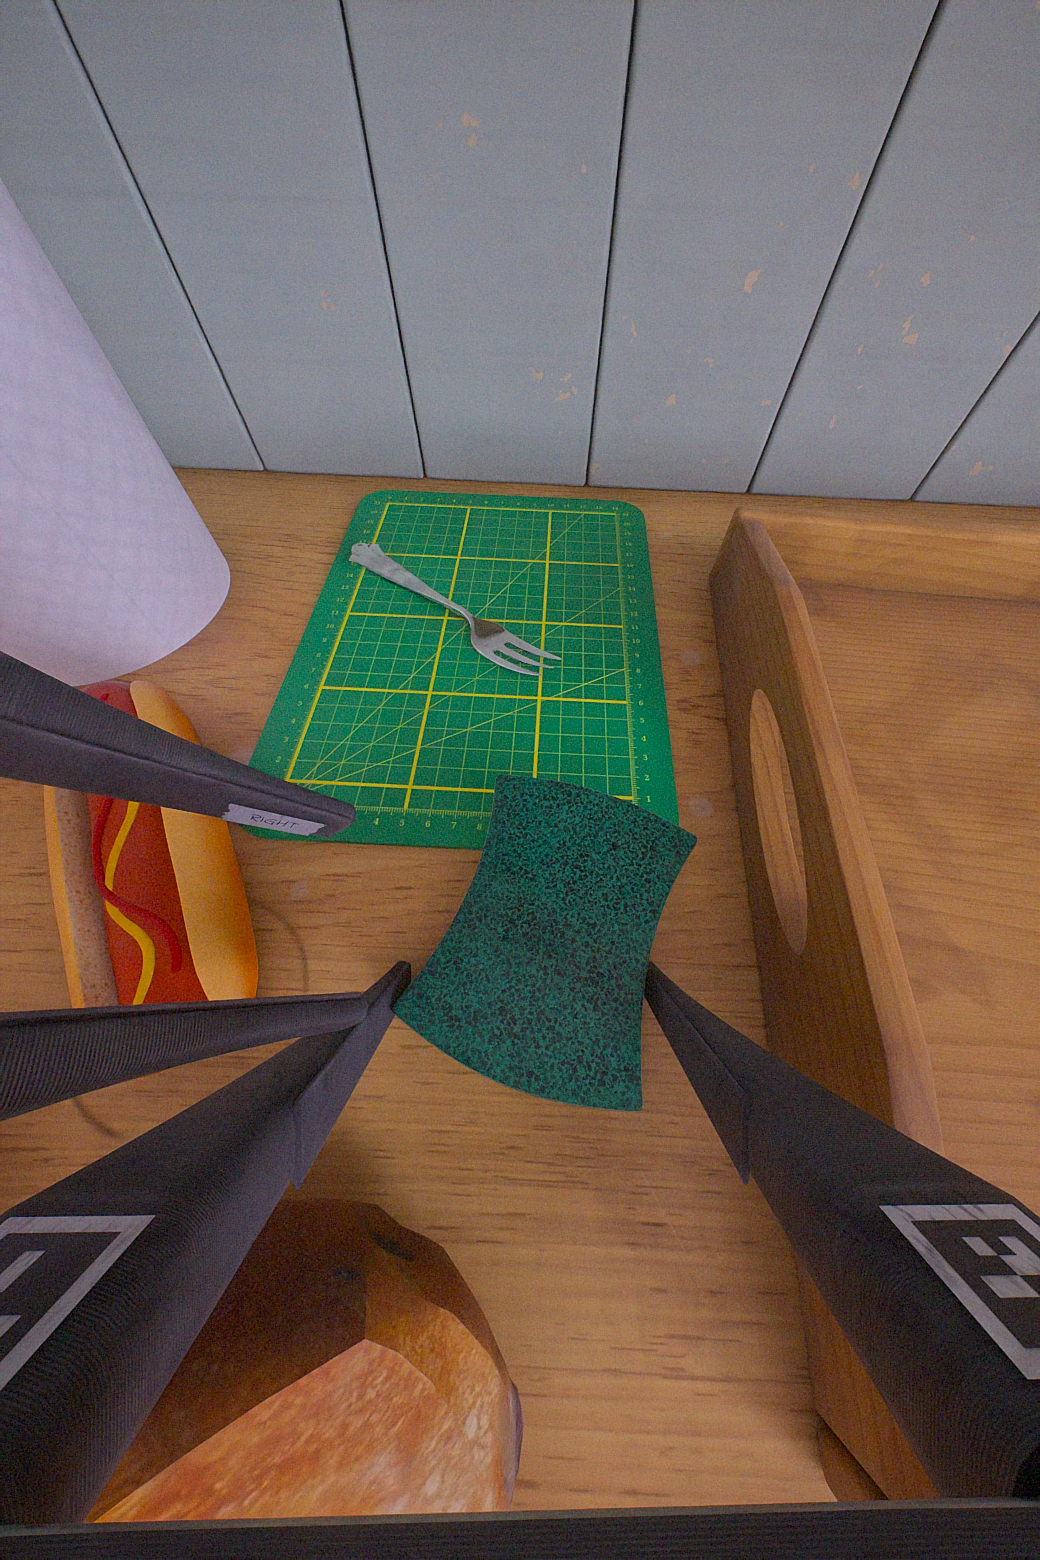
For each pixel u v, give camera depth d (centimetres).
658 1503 10.2
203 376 26.0
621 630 23.3
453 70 17.5
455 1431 7.4
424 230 20.9
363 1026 10.5
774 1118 7.3
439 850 17.6
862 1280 5.1
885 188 19.3
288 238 21.3
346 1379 6.7
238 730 20.1
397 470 29.7
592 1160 13.1
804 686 14.7
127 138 19.1
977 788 18.4
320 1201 9.2
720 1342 11.4
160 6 16.6
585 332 23.6
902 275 21.4
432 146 19.0
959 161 18.7
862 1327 5.1
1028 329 22.9
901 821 17.6
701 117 18.1
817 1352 10.8
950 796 18.2
